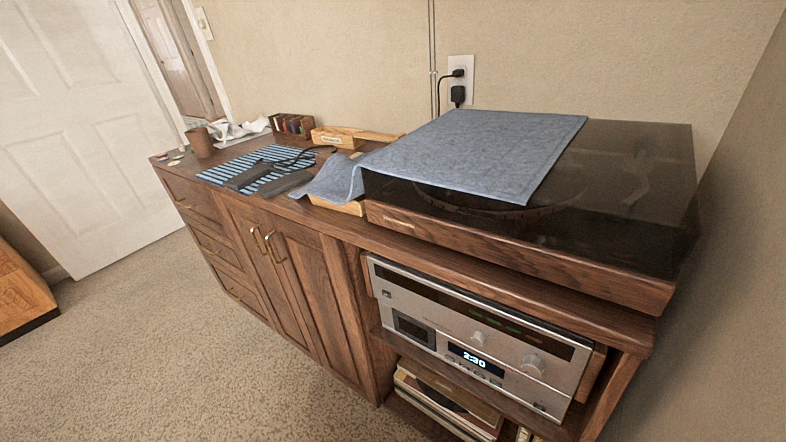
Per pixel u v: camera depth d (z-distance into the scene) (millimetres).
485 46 699
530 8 617
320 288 799
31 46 1537
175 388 1232
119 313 1630
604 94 615
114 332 1521
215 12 1211
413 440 986
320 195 639
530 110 710
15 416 1211
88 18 1672
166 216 2210
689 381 366
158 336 1468
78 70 1688
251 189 799
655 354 525
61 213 1770
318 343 1035
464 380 670
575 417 588
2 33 1458
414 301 637
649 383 508
